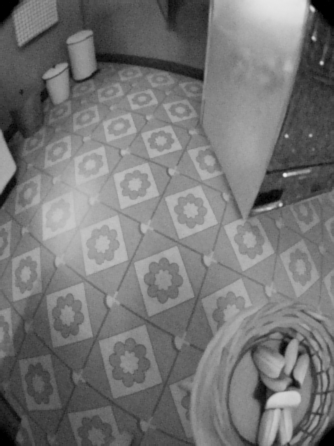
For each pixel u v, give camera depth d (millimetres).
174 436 584
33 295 805
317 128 616
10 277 833
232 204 1024
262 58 541
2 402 545
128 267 881
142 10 1302
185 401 649
